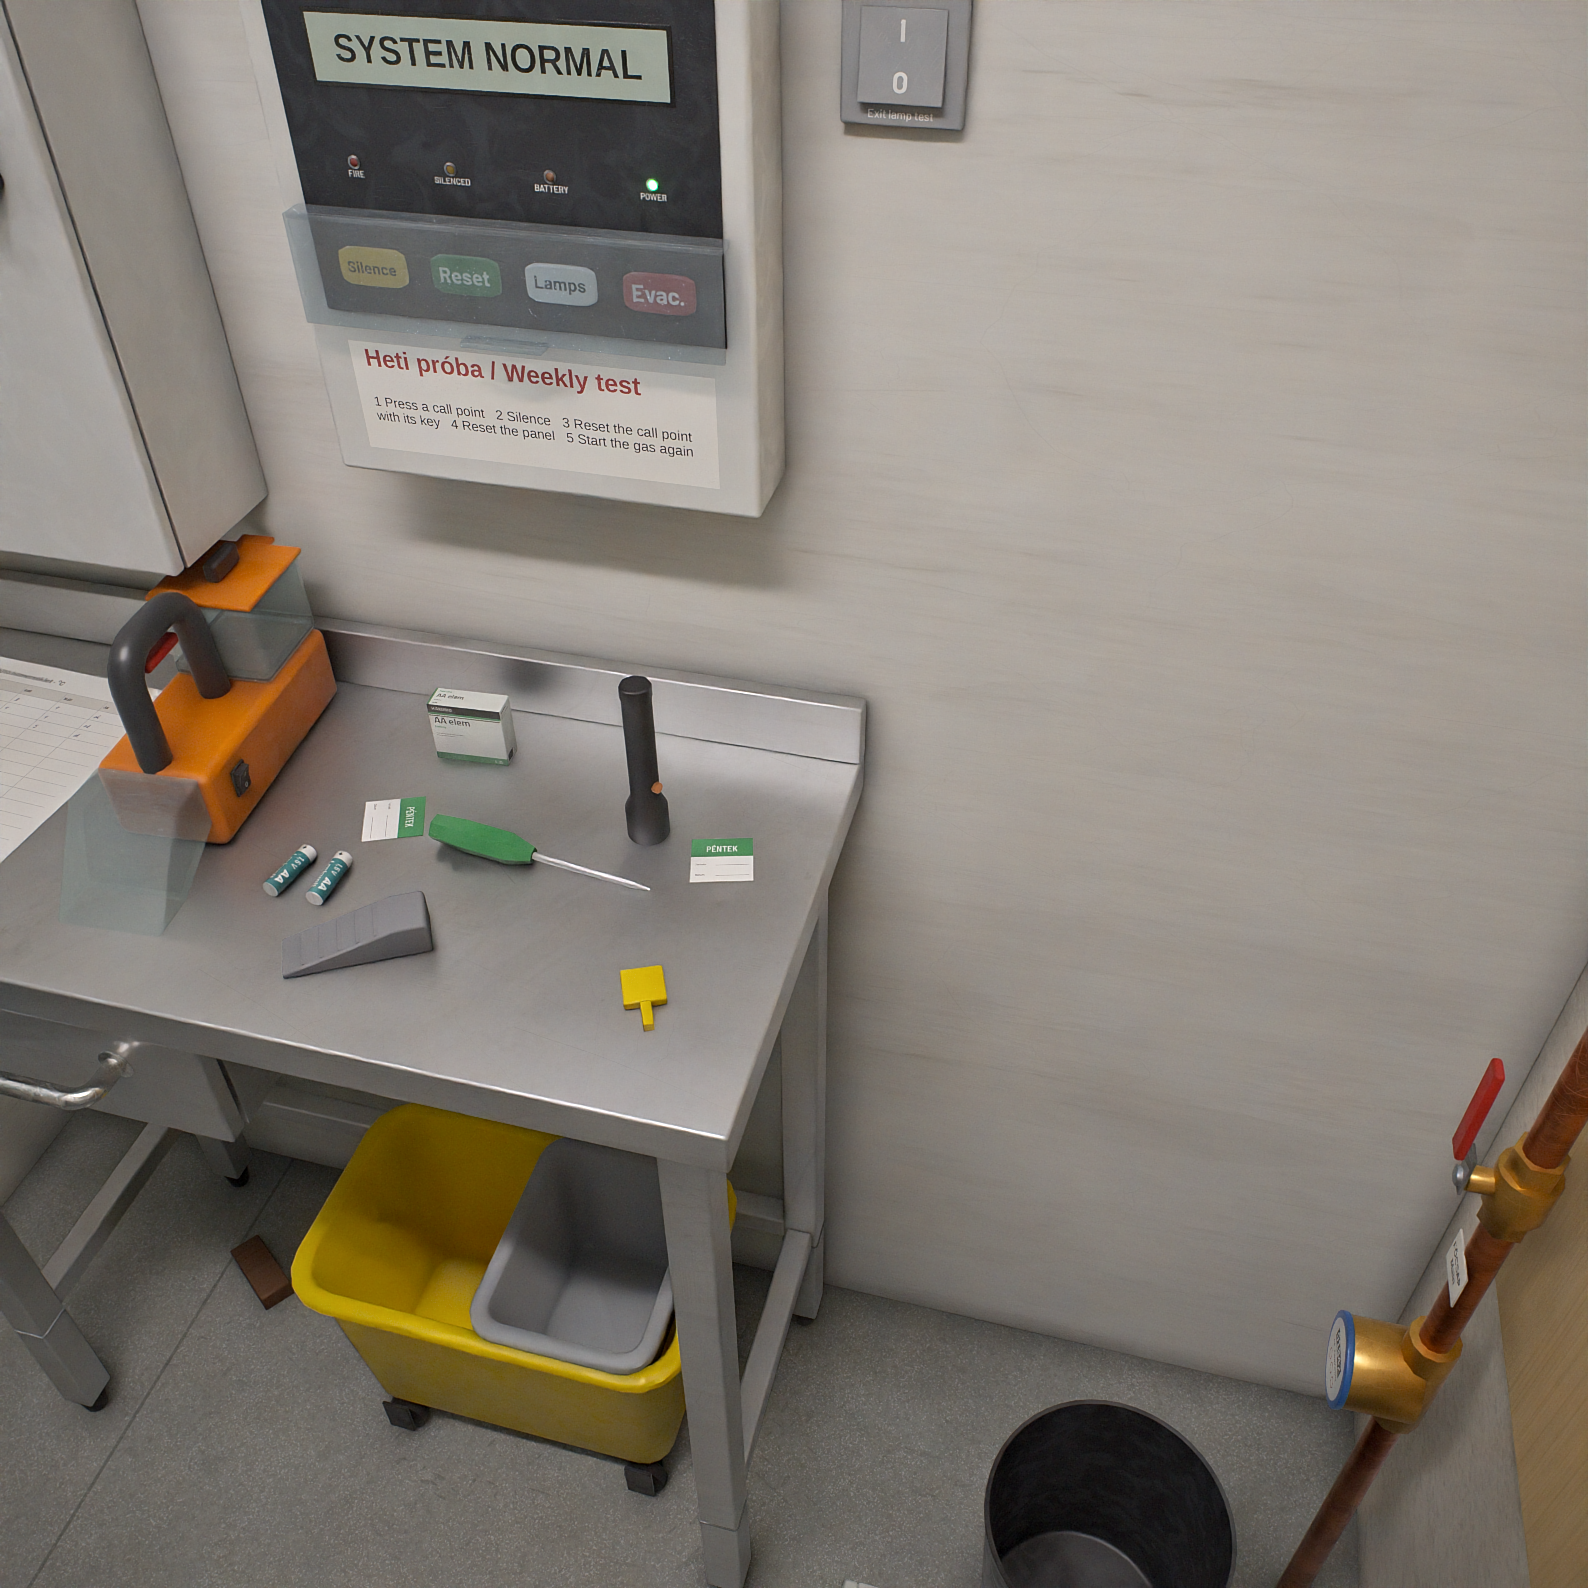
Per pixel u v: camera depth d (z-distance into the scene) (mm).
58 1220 1926
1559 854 1140
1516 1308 1179
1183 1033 1382
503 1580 1576
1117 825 1238
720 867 1142
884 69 883
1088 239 931
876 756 1258
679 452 1024
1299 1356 1680
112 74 981
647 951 1074
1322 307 920
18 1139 1953
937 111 895
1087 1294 1710
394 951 1065
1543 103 816
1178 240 917
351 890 1125
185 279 1091
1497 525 982
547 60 868
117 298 1023
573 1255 1659
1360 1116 1392
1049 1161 1564
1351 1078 1362
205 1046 1040
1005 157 912
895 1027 1486
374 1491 1651
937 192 936
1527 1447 1104
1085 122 886
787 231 979
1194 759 1173
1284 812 1183
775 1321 1563
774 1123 1650
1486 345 909
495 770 1237
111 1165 1993
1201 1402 1724
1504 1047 1287
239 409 1183
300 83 918
